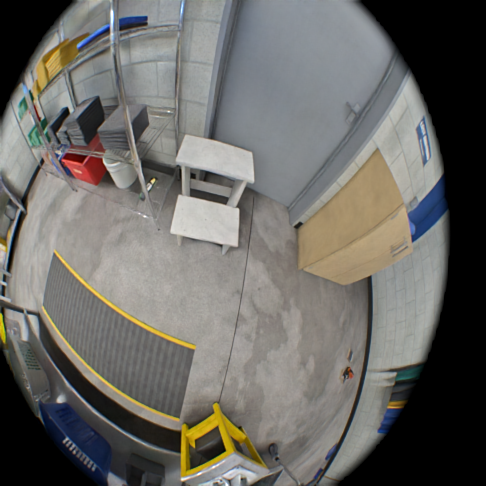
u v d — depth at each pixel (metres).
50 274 0.581
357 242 0.520
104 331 0.640
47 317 0.438
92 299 0.685
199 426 0.463
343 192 0.682
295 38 0.284
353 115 0.408
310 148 0.761
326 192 0.806
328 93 0.425
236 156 0.679
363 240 0.485
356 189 0.555
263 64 0.475
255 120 0.771
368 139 0.359
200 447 0.332
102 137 0.414
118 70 0.186
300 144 0.776
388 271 0.879
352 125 0.460
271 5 0.179
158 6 0.174
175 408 0.568
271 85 0.557
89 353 0.532
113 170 0.717
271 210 1.254
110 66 0.392
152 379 0.619
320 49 0.258
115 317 0.701
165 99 0.632
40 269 0.533
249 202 1.230
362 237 0.483
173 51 0.399
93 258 0.789
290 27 0.245
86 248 0.794
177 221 0.767
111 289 0.763
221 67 0.501
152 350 0.695
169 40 0.347
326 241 0.808
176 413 0.552
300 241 1.151
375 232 0.396
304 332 0.912
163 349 0.715
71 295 0.625
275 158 0.946
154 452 0.249
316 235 0.939
